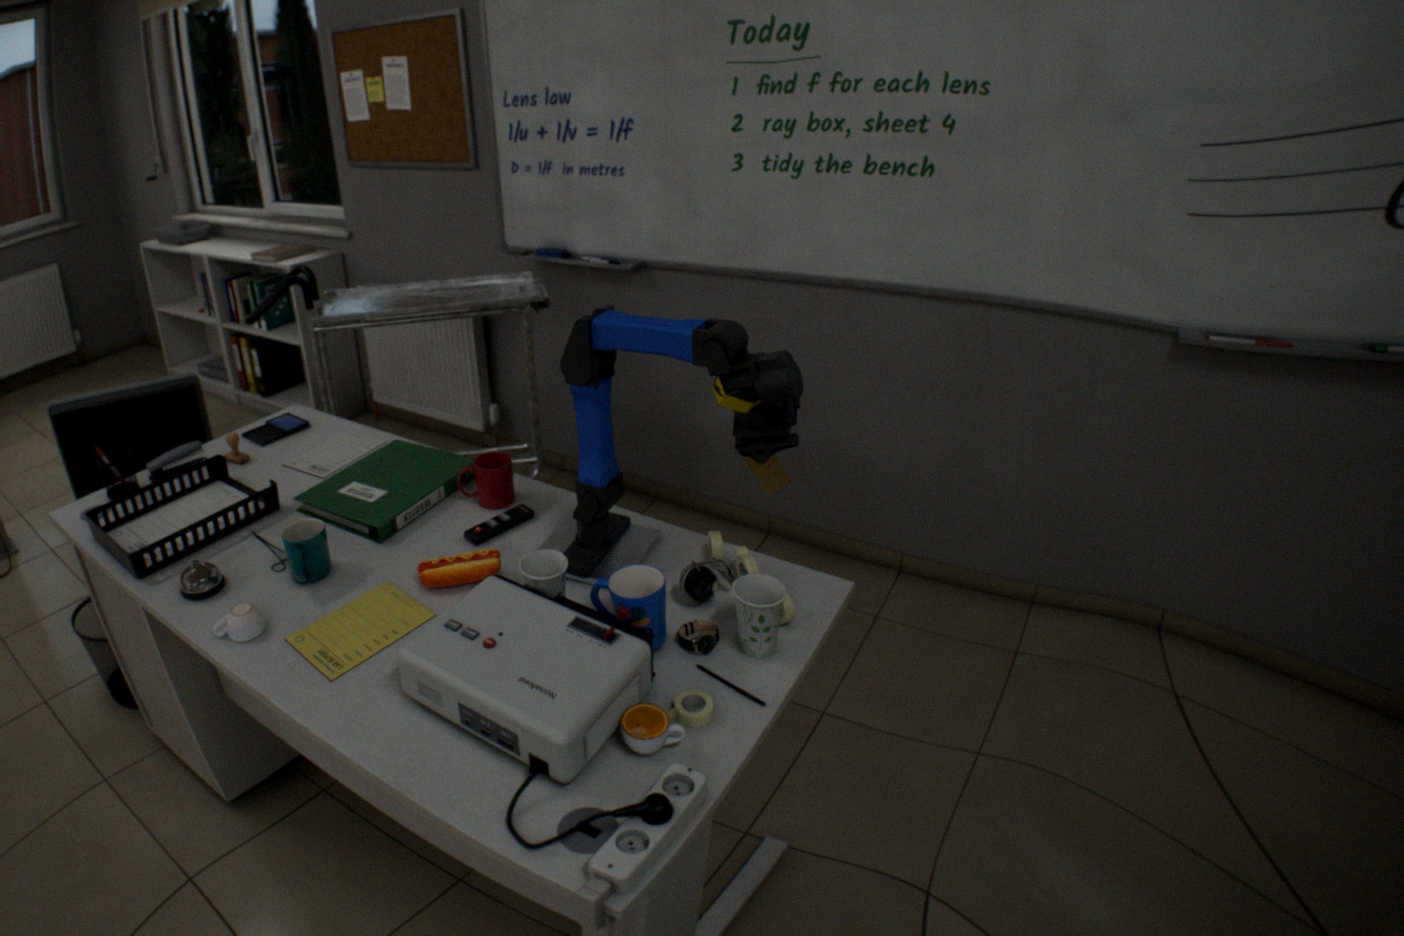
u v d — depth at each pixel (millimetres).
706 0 2329
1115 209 1794
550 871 849
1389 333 1571
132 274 5348
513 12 2764
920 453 2362
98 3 4702
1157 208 1704
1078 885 1388
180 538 1591
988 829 1472
